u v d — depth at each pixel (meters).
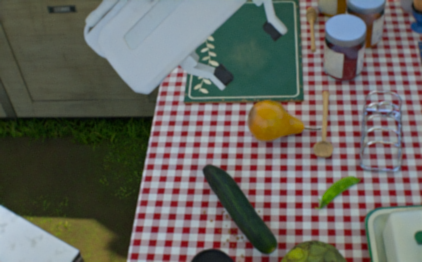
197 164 1.102
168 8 0.582
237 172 1.083
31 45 1.921
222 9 0.575
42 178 2.078
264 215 1.020
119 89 2.031
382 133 1.108
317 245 0.869
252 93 1.195
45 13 1.823
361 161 1.058
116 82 2.009
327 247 0.872
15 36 1.898
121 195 2.003
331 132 1.121
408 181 1.035
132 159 2.096
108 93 2.049
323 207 1.019
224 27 1.329
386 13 1.320
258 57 1.258
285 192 1.046
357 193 1.030
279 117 1.074
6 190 2.058
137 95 2.045
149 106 2.078
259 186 1.059
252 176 1.074
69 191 2.032
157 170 1.102
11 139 2.208
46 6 1.804
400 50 1.242
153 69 0.601
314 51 1.241
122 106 2.089
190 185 1.074
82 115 2.138
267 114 1.070
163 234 1.015
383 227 0.981
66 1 1.785
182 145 1.134
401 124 1.057
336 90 1.187
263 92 1.194
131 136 2.163
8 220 1.168
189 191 1.066
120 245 1.881
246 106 1.181
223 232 1.007
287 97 1.180
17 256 1.113
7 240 1.138
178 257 0.984
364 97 1.168
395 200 1.013
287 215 1.016
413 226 0.908
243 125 1.151
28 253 1.116
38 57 1.956
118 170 2.071
